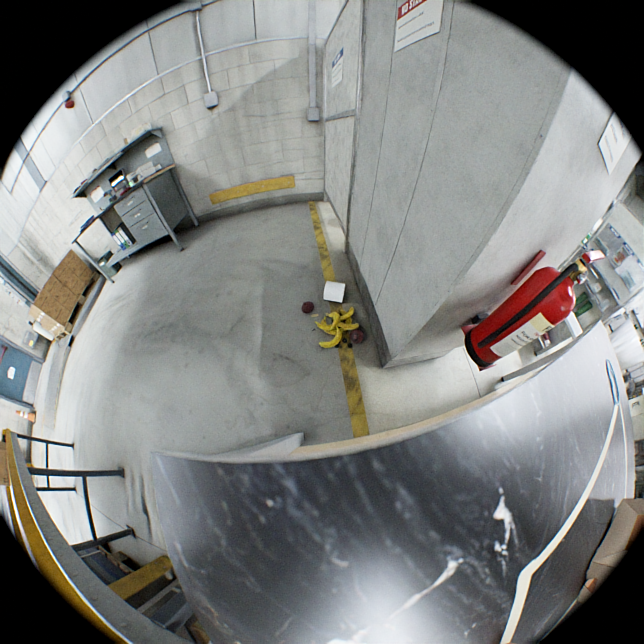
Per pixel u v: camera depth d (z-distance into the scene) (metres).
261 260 1.320
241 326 1.038
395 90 0.195
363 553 0.069
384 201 0.566
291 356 0.953
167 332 1.021
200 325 1.044
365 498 0.090
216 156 1.102
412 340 0.598
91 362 0.870
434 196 0.316
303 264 1.285
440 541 0.066
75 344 0.954
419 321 0.527
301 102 0.778
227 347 0.973
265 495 0.090
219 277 1.248
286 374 0.907
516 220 0.165
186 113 0.525
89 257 0.895
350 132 0.606
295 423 0.798
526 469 0.080
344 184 0.978
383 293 0.779
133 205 0.805
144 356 0.930
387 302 0.752
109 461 0.535
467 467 0.093
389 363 0.861
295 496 0.091
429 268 0.426
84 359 0.876
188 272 1.309
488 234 0.214
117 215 1.058
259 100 0.678
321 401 0.847
